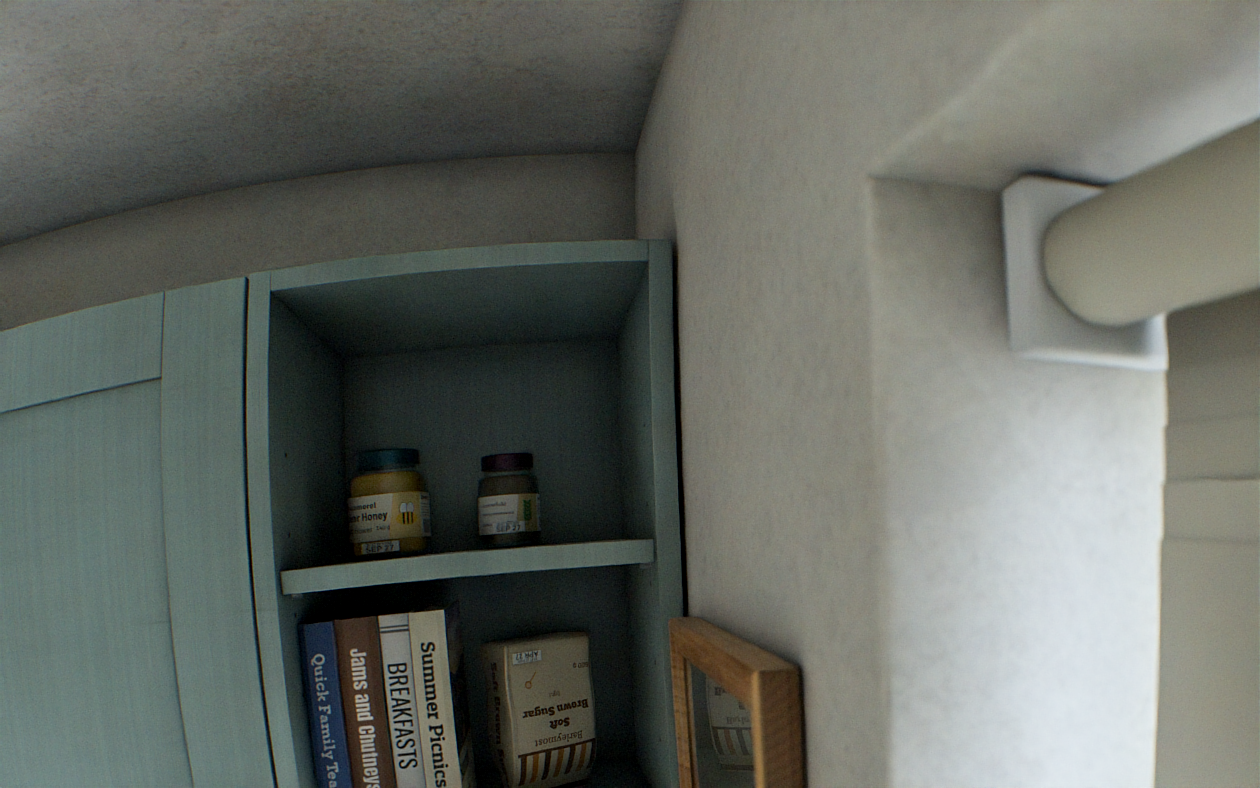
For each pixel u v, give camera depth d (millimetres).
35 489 552
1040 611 331
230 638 623
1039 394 314
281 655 638
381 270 598
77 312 525
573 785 907
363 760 720
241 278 565
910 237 289
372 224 847
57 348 526
